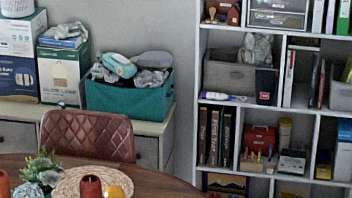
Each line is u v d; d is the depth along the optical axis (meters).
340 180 3.234
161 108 3.342
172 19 3.412
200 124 3.259
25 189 2.100
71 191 2.572
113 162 2.777
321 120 3.486
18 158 2.797
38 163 2.203
